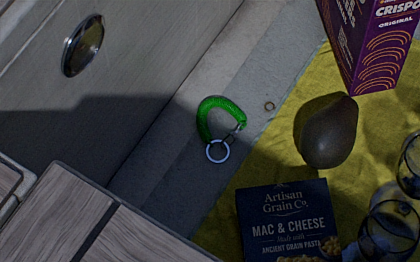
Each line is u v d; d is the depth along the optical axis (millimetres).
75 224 578
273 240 963
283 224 970
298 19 1147
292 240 962
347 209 1031
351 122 1021
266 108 1085
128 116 991
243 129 1068
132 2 836
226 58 1121
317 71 1111
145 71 966
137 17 866
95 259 568
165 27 951
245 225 972
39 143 809
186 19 999
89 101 867
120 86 921
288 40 1133
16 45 676
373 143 1068
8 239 573
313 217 972
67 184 590
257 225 971
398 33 973
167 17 941
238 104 1092
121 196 1039
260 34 1137
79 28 755
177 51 1028
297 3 1158
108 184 1045
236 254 1006
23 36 678
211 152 1063
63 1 709
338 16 1051
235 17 1149
